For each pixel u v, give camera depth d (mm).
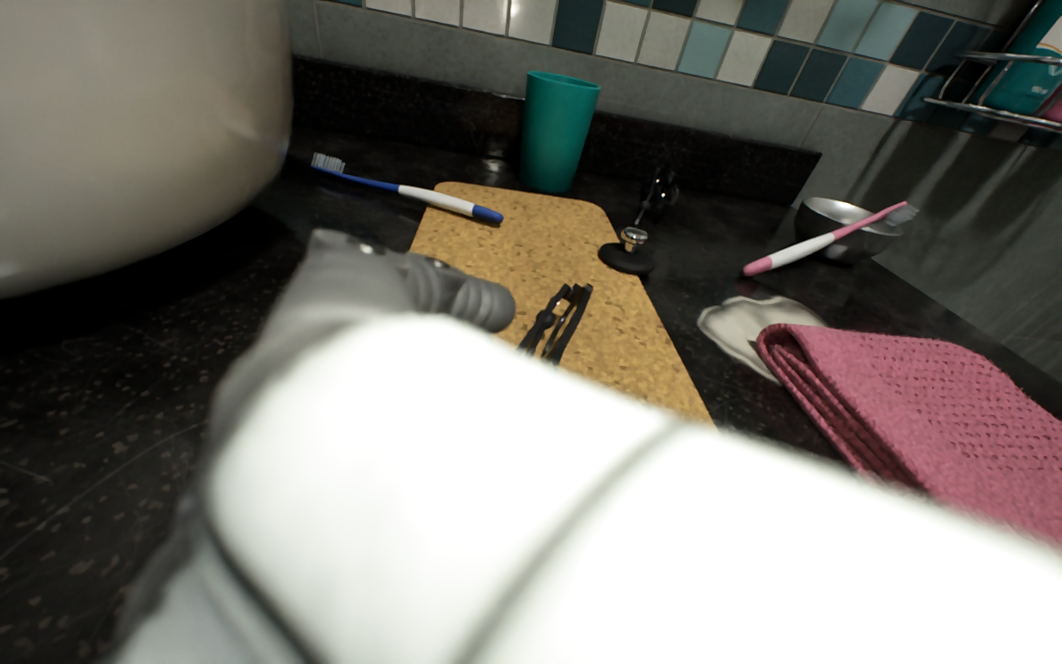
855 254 373
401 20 410
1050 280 676
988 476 163
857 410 184
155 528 118
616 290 269
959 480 158
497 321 83
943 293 683
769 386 221
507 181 423
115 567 109
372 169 384
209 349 175
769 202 538
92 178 133
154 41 132
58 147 122
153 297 195
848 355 213
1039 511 153
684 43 436
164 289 201
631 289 274
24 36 106
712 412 197
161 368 163
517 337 211
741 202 514
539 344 210
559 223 345
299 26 409
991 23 437
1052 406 254
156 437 140
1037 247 631
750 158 501
